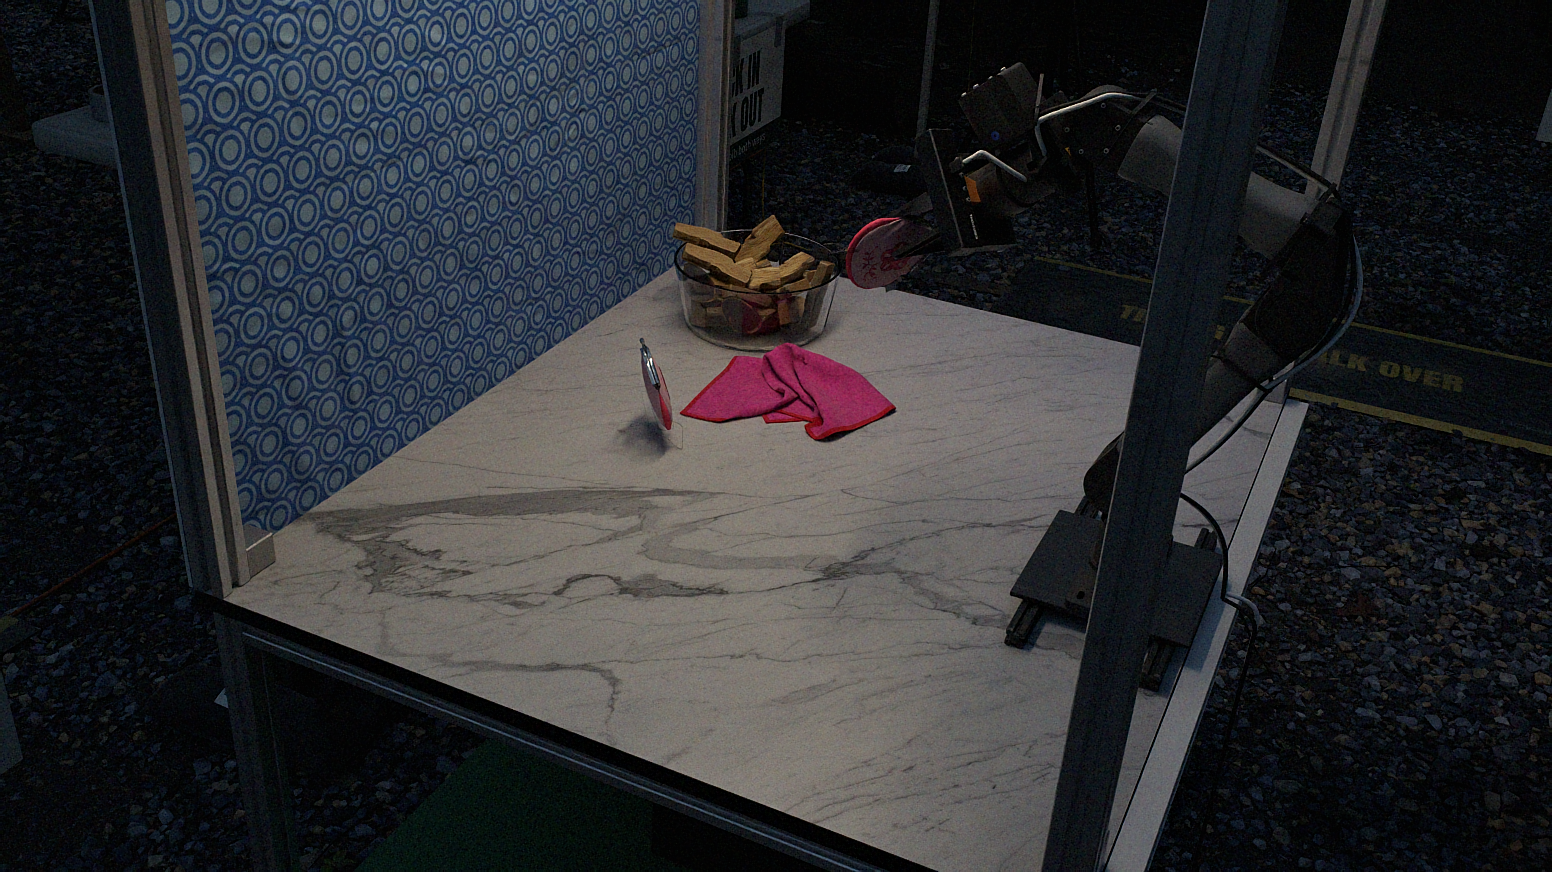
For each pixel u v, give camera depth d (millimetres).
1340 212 1339
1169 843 2270
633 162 2119
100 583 2705
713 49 2212
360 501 1673
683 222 2312
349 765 2320
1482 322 4106
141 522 2888
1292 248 1321
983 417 1930
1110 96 1357
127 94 1262
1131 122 1354
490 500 1689
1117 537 1016
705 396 1936
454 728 2402
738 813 1313
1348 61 1828
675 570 1585
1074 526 1656
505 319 1916
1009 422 1921
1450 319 4103
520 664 1431
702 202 2324
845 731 1370
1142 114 1387
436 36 1642
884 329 2154
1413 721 2546
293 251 1520
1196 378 942
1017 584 1549
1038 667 1470
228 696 1584
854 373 1962
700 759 1326
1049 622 1538
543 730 1366
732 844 1810
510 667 1426
